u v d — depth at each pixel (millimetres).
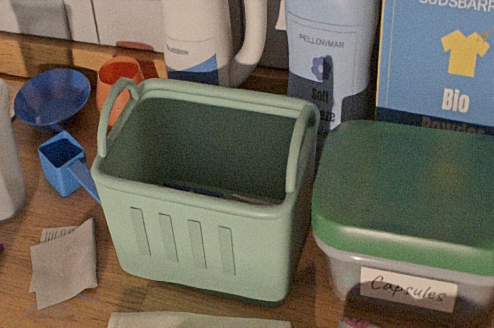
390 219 586
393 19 627
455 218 579
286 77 813
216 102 720
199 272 674
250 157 740
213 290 683
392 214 589
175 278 693
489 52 608
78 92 897
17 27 926
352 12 652
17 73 956
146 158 760
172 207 630
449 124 662
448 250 565
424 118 669
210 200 609
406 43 634
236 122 724
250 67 743
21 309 701
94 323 681
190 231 640
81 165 776
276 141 718
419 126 676
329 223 591
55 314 693
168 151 774
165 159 780
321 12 662
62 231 763
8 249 756
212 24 710
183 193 618
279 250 623
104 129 657
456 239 564
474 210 582
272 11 783
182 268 679
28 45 921
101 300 698
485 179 603
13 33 938
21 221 781
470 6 593
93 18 875
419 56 636
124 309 687
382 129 657
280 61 815
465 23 603
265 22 718
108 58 886
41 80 906
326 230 598
